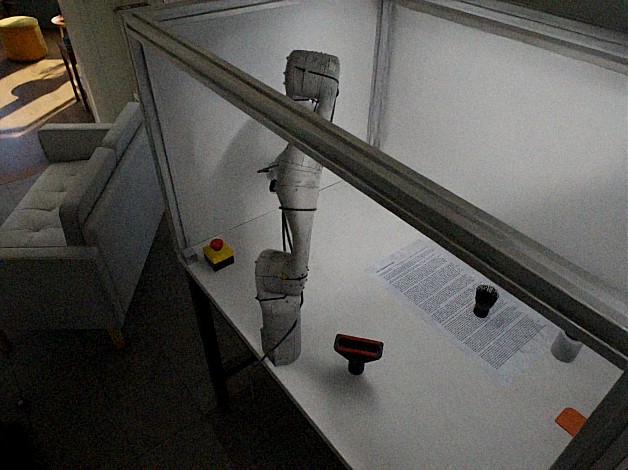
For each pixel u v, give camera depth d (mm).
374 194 542
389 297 1345
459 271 1433
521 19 1127
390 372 1152
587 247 1268
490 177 1434
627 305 376
